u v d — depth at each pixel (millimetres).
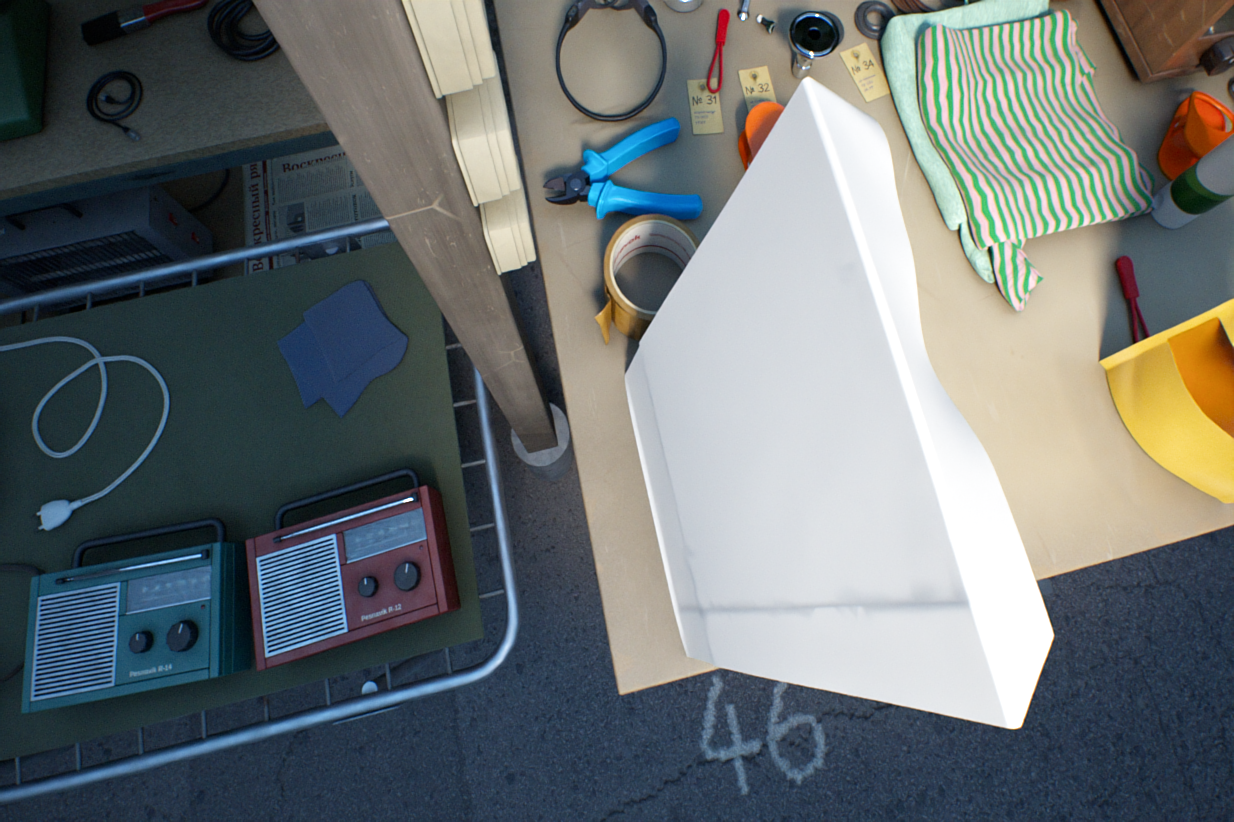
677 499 425
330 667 782
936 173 560
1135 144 586
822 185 231
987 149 562
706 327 344
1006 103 576
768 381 287
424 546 753
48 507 821
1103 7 628
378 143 316
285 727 764
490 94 340
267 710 774
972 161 549
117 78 845
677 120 571
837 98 241
